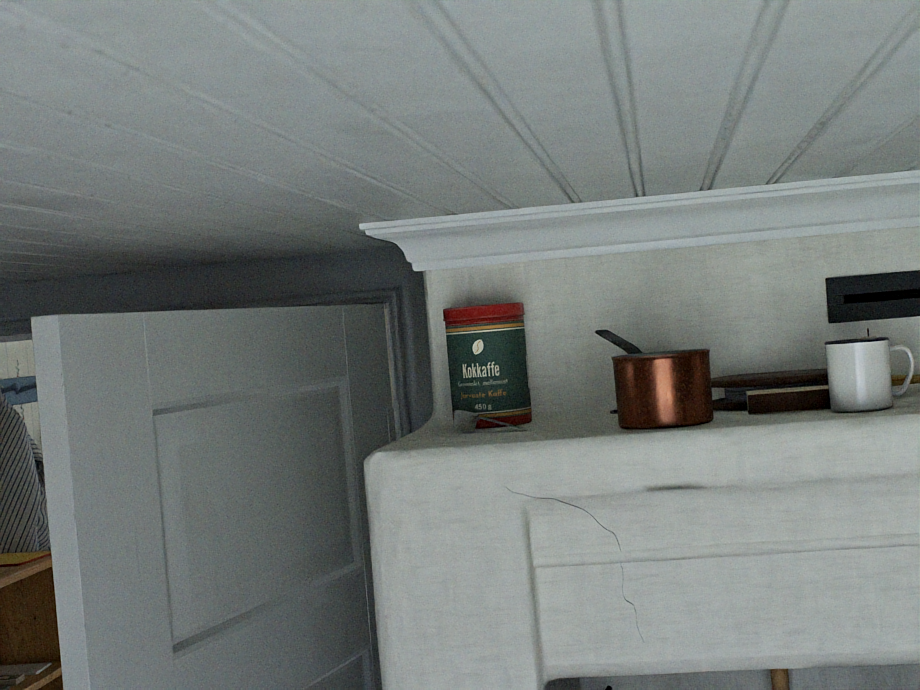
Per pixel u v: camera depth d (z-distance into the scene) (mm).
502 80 910
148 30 684
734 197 1908
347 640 2347
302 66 823
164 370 1881
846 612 1620
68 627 1682
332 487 2345
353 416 2436
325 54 778
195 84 834
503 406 1889
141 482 1809
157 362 1866
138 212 1561
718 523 1628
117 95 848
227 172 1268
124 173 1219
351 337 2452
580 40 798
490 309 1885
